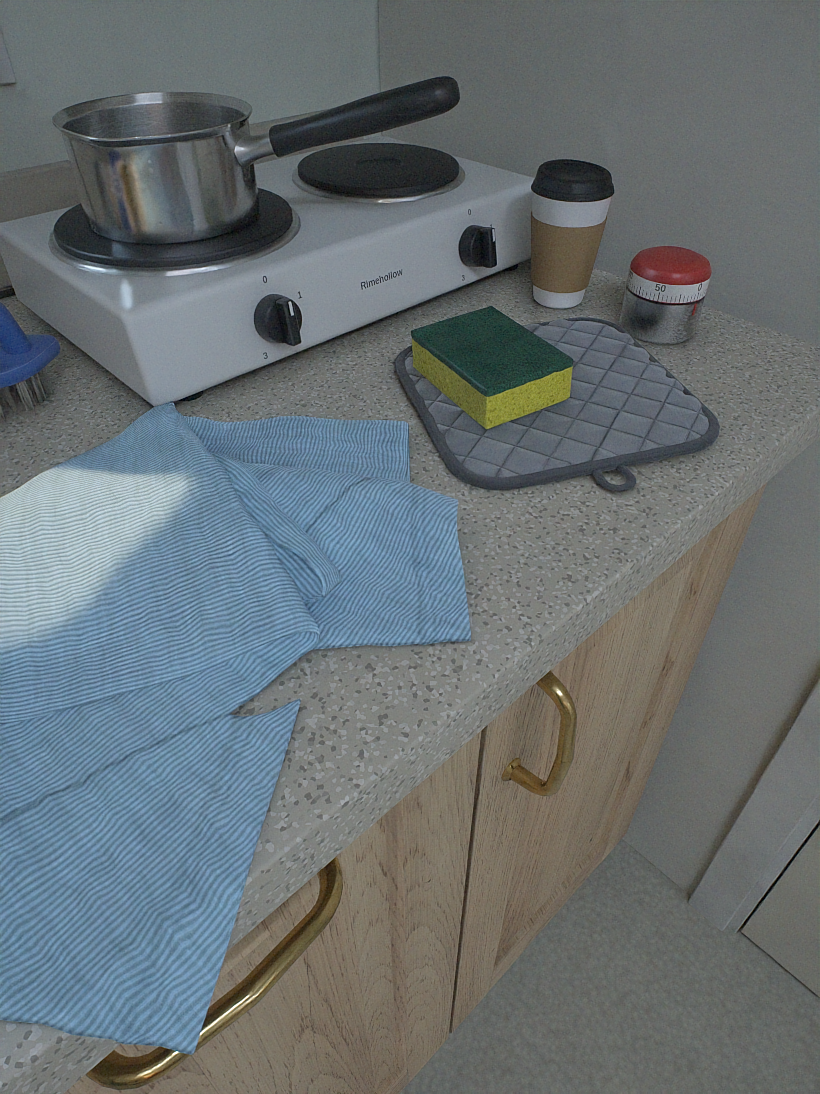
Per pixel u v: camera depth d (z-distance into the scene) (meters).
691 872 1.122
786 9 0.540
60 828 0.281
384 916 0.548
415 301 0.622
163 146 0.483
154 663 0.337
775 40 0.554
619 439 0.474
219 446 0.471
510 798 0.599
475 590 0.386
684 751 1.005
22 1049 0.233
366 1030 0.643
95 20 0.636
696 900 1.124
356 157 0.695
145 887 0.268
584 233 0.589
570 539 0.416
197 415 0.513
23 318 0.627
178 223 0.516
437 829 0.512
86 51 0.643
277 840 0.284
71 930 0.256
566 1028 1.019
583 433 0.479
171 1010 0.246
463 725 0.345
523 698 0.504
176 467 0.394
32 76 0.625
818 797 0.866
